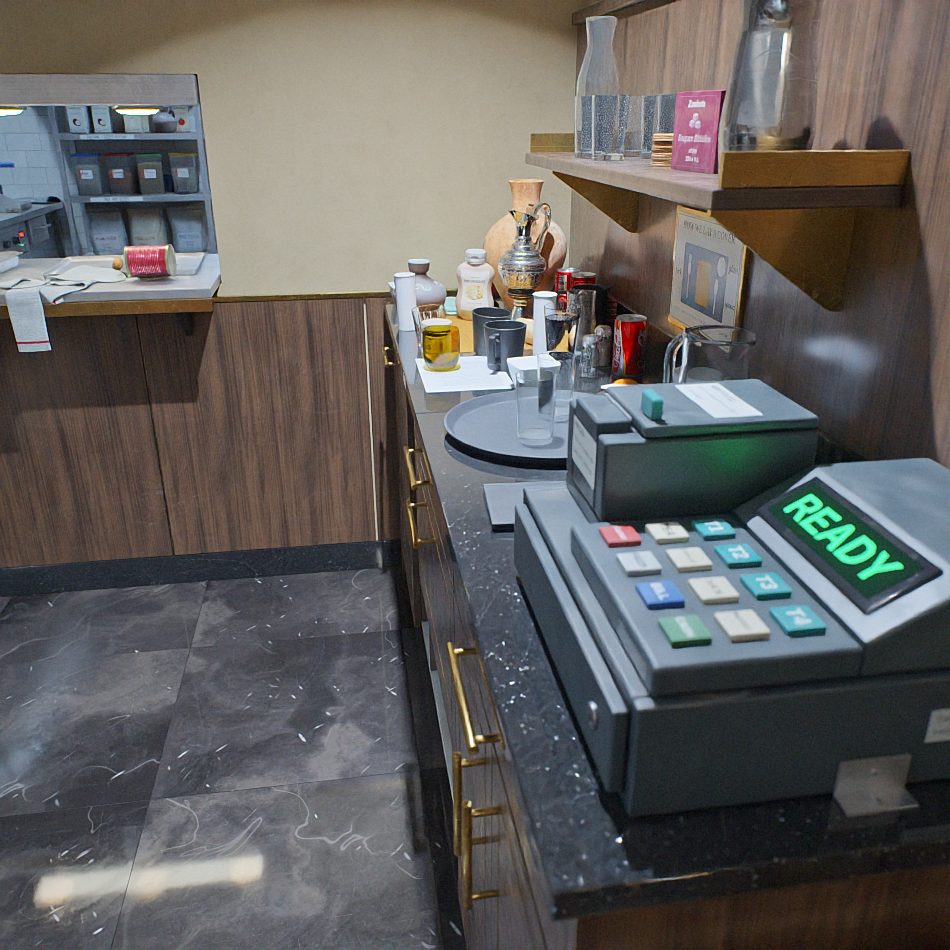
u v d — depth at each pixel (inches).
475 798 47.28
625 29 76.89
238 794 75.96
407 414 84.48
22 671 92.86
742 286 56.87
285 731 83.71
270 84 90.73
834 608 26.97
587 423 34.74
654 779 25.53
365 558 112.93
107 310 89.32
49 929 63.42
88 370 98.45
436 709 86.74
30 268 101.77
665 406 34.74
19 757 80.42
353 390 104.15
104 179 215.98
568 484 38.45
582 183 74.86
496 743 38.07
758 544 31.41
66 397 99.22
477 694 43.59
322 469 107.39
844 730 25.96
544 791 27.21
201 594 107.68
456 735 55.54
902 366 41.47
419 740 82.45
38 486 102.67
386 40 90.83
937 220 38.41
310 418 104.65
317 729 83.97
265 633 99.54
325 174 94.92
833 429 47.74
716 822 26.00
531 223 84.03
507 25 92.07
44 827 72.51
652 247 73.62
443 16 90.80
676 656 24.92
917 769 27.08
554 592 31.75
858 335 44.87
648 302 75.42
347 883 67.14
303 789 76.50
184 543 108.30
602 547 31.20
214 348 99.70
